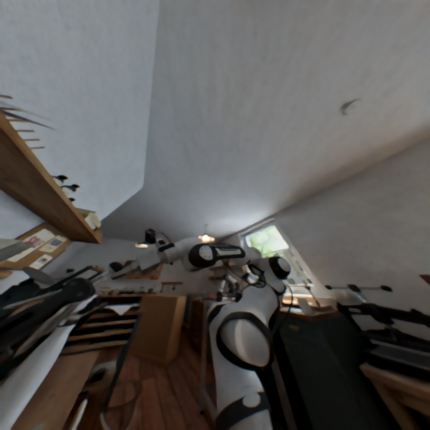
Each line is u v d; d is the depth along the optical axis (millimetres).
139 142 1033
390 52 705
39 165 311
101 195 886
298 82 811
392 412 577
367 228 1186
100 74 491
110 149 748
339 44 682
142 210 2239
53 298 227
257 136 1109
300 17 614
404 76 785
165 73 780
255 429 187
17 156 279
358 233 1224
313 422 680
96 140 623
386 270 991
